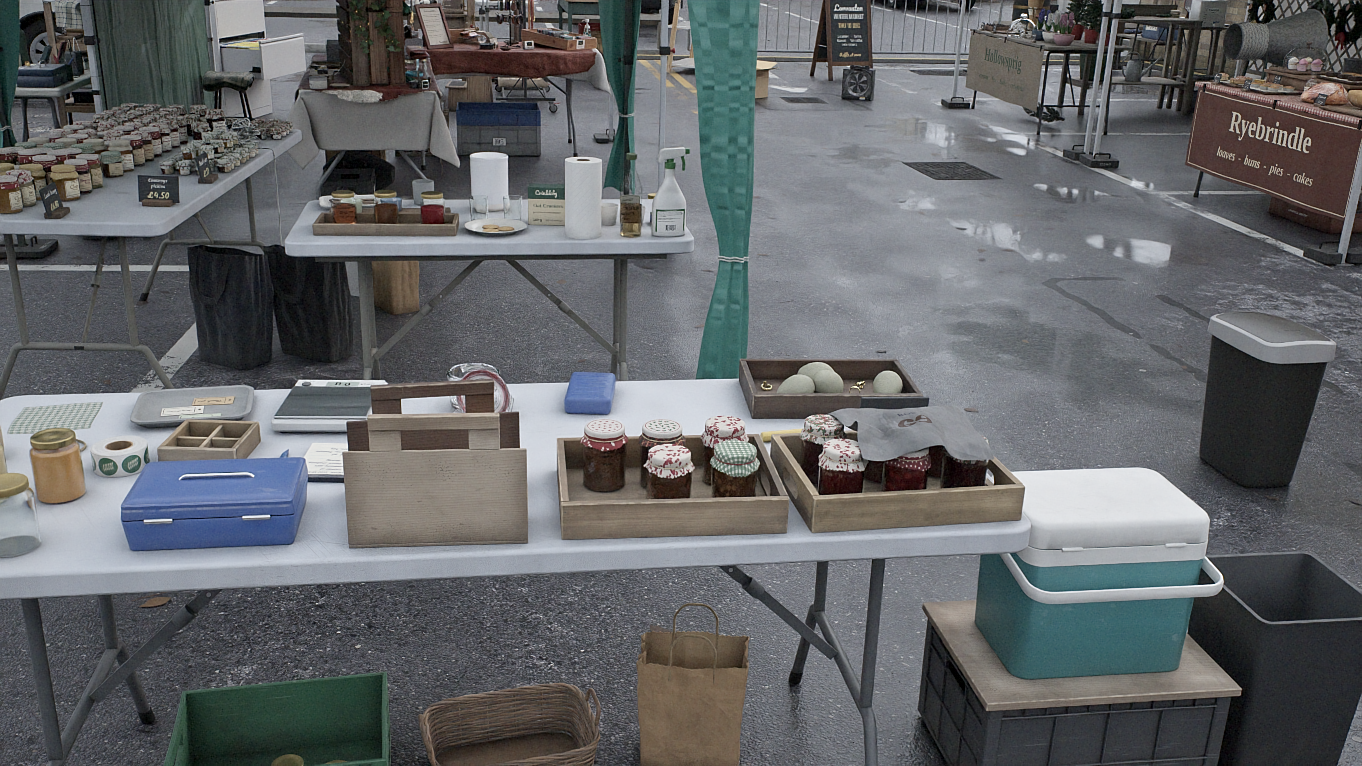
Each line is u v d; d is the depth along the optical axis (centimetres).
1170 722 250.2
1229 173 796.3
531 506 208.8
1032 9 1202.7
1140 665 250.6
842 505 201.7
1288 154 738.4
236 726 259.4
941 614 270.6
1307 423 398.1
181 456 217.7
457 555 192.9
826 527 202.6
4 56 601.2
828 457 205.5
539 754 265.1
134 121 497.9
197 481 195.0
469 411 203.0
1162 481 256.2
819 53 1444.1
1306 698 256.4
